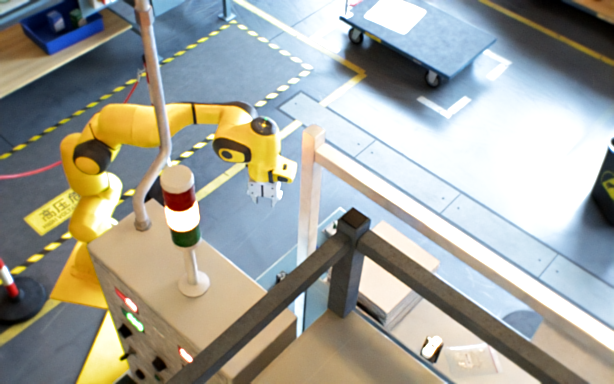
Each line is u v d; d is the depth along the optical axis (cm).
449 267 345.4
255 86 428.2
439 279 102.4
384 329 144.3
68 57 409.8
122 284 151.5
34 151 386.2
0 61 405.3
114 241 156.3
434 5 492.0
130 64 438.5
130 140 182.1
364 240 106.6
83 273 240.0
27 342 310.9
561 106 426.6
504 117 418.3
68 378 300.4
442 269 344.4
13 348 308.7
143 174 377.9
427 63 417.7
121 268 151.7
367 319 146.9
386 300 147.0
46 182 371.8
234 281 150.5
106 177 209.9
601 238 360.6
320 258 104.1
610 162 355.2
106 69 434.6
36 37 405.2
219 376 139.8
